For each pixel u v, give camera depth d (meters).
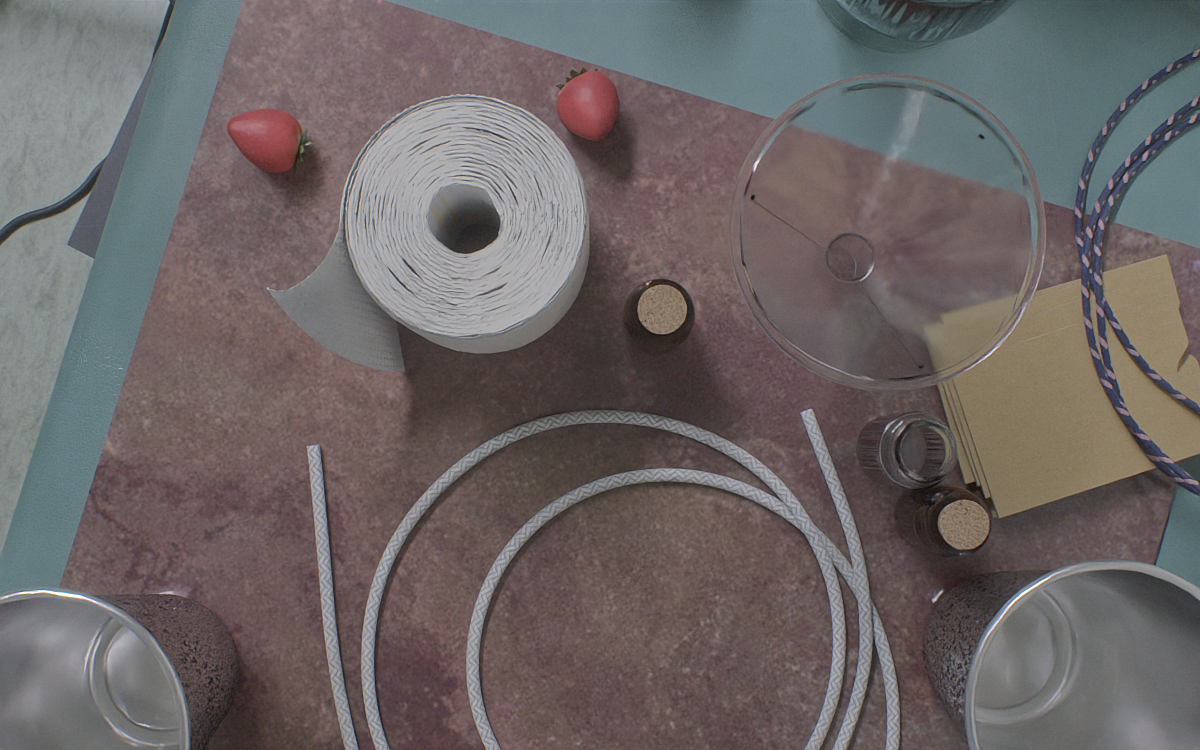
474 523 0.547
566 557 0.547
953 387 0.539
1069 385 0.537
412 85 0.553
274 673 0.545
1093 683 0.523
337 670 0.541
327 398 0.549
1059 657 0.545
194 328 0.550
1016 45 0.557
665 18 0.557
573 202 0.468
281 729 0.544
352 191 0.468
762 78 0.556
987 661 0.543
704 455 0.548
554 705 0.545
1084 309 0.536
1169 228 0.555
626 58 0.557
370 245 0.468
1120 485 0.548
